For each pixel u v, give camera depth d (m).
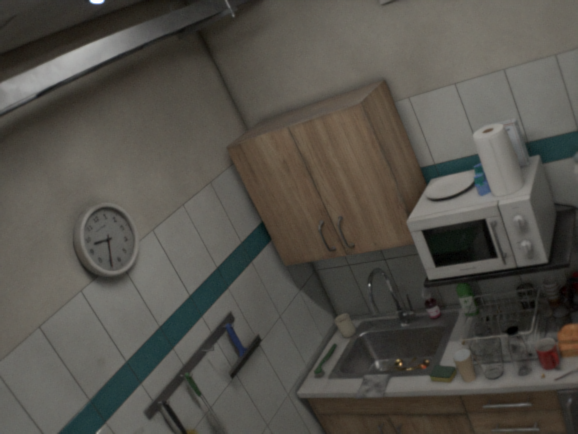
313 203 2.415
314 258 2.563
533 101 2.061
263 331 2.588
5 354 1.630
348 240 2.428
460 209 2.002
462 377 2.216
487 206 1.929
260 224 2.698
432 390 2.268
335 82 2.408
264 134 2.352
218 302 2.395
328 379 2.655
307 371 2.793
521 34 1.962
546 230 1.975
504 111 2.134
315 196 2.392
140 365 2.025
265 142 2.369
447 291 2.675
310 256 2.568
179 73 2.435
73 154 1.950
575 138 2.051
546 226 1.986
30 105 1.836
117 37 1.634
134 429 1.949
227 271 2.470
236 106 2.698
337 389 2.557
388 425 2.557
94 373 1.867
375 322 2.899
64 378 1.773
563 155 2.106
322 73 2.414
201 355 2.261
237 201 2.597
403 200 2.235
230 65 2.598
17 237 1.731
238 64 2.576
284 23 2.372
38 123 1.852
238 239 2.560
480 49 2.061
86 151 1.996
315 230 2.482
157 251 2.183
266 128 2.442
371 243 2.382
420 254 2.151
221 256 2.457
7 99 1.322
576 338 2.018
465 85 2.156
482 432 2.316
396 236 2.309
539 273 2.403
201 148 2.472
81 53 1.522
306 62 2.421
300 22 2.338
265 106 2.626
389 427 2.561
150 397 2.035
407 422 2.490
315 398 2.689
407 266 2.709
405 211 2.233
